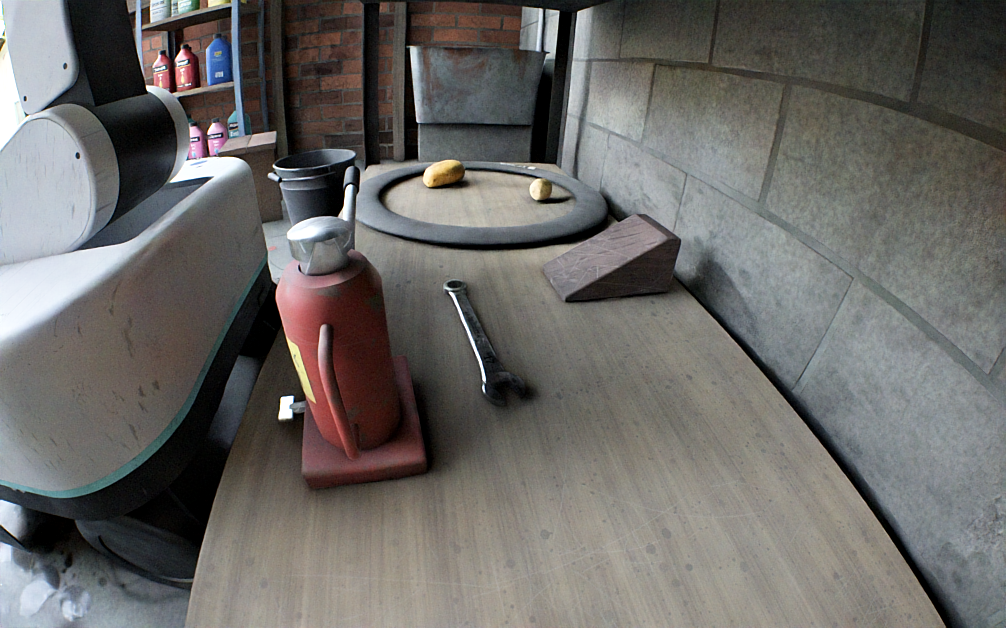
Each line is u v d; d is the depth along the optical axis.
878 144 0.285
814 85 0.352
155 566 0.262
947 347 0.227
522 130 1.343
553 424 0.338
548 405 0.358
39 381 0.140
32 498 0.158
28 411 0.134
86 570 0.250
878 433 0.295
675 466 0.302
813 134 0.368
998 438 0.163
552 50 1.314
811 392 0.394
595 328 0.466
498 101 1.239
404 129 1.910
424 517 0.253
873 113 0.282
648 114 0.742
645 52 0.712
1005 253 0.167
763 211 0.472
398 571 0.215
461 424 0.331
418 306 0.478
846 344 0.347
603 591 0.212
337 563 0.212
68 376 0.160
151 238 0.250
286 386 0.343
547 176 0.982
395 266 0.559
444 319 0.459
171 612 0.264
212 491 0.423
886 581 0.182
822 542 0.226
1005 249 0.167
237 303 0.410
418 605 0.197
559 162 1.150
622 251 0.522
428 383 0.370
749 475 0.291
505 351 0.419
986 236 0.184
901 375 0.275
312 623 0.173
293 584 0.192
